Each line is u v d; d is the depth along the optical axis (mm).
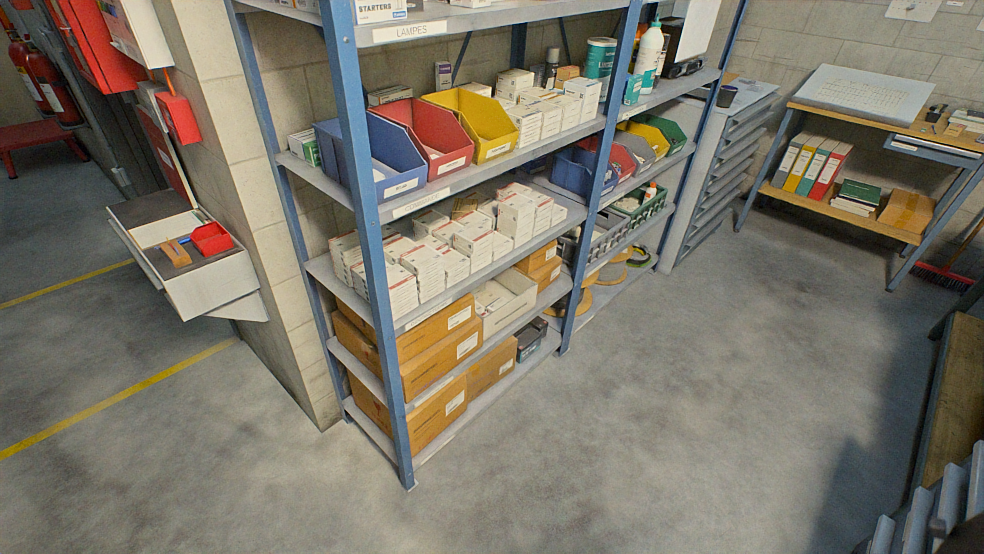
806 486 1787
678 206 2574
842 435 1976
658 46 1645
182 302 1311
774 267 2950
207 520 1606
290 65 1135
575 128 1438
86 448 1801
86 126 2788
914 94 2538
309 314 1548
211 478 1725
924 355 2375
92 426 1877
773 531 1648
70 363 2128
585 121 1485
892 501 1753
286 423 1921
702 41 1774
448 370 1553
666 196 2605
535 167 1986
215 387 2052
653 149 2051
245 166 1168
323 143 1053
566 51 1901
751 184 3602
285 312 1471
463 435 1908
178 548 1533
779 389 2163
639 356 2295
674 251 2724
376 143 1152
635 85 1598
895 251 3143
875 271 2957
